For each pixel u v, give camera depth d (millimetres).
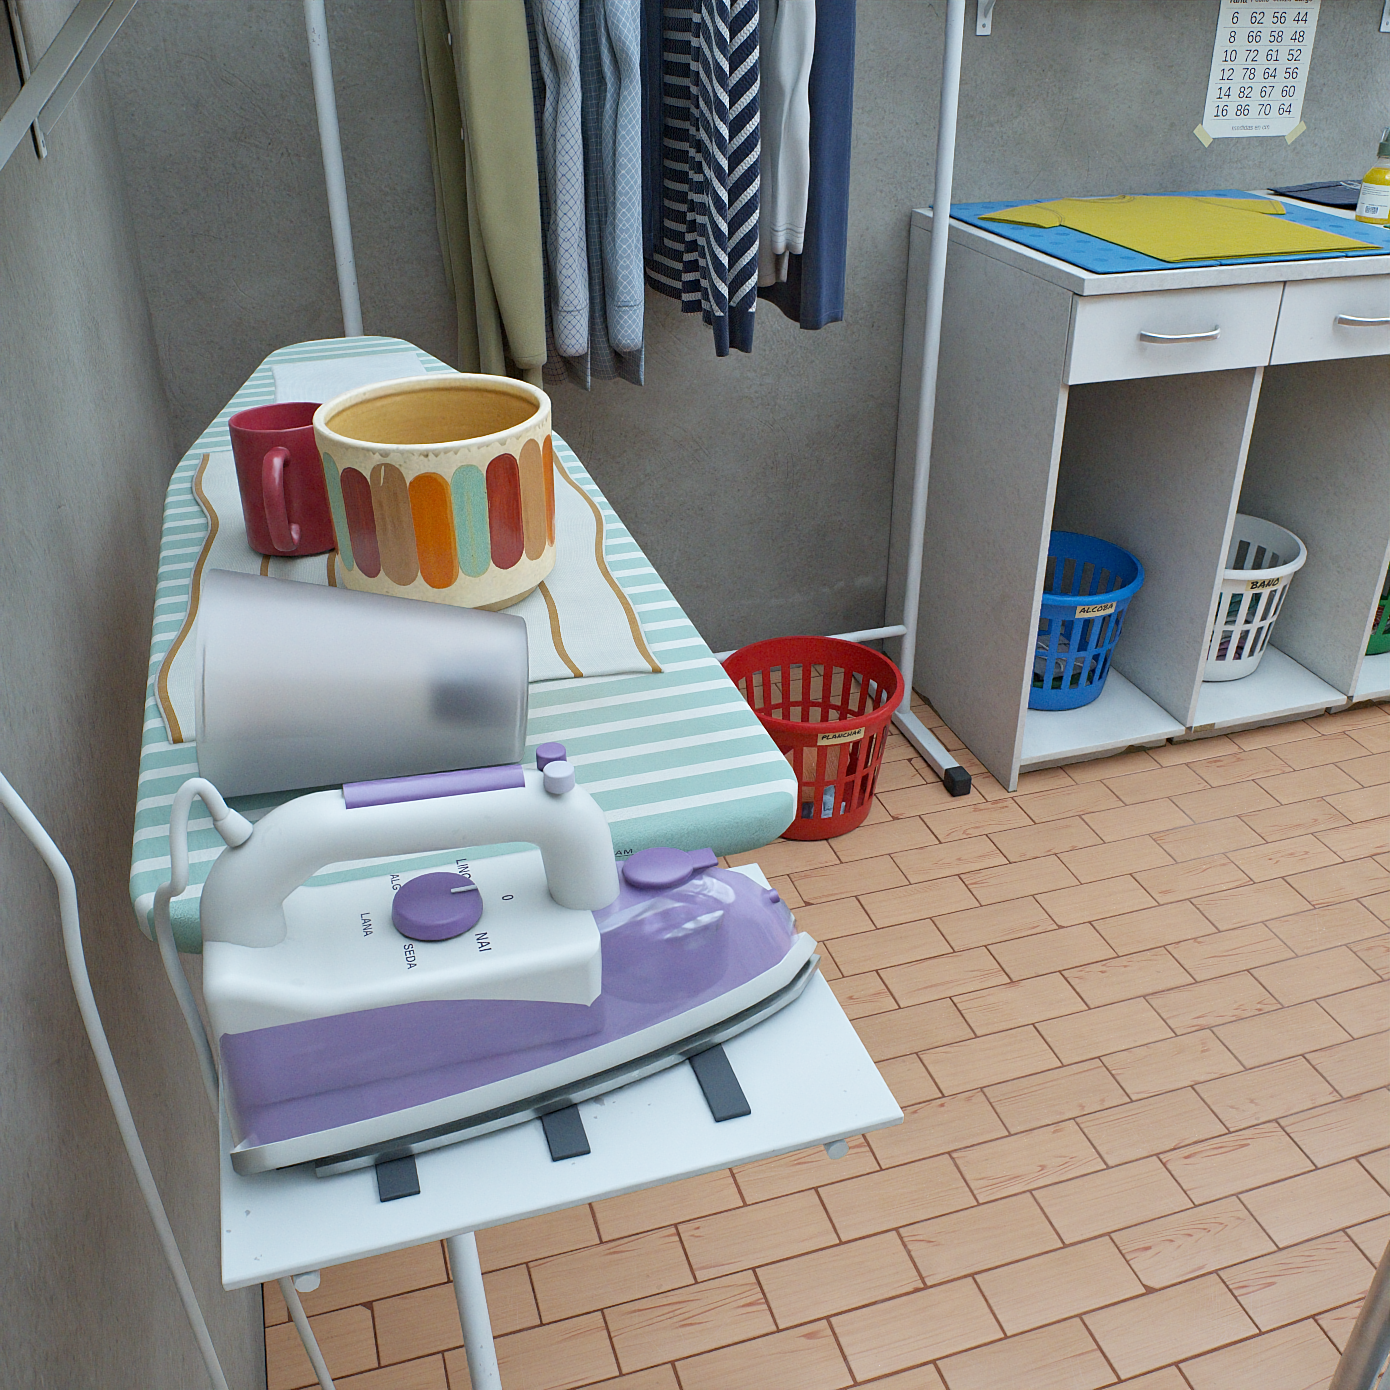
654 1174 542
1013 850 2130
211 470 1180
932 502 2377
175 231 1957
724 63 1590
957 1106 1668
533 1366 1366
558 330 1695
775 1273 1461
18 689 794
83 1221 734
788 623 2607
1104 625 2523
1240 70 2331
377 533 877
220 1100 578
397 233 2054
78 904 859
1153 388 2262
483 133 1545
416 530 870
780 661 2257
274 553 1011
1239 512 2622
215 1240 1187
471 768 763
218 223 1970
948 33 1881
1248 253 1901
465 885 565
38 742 822
